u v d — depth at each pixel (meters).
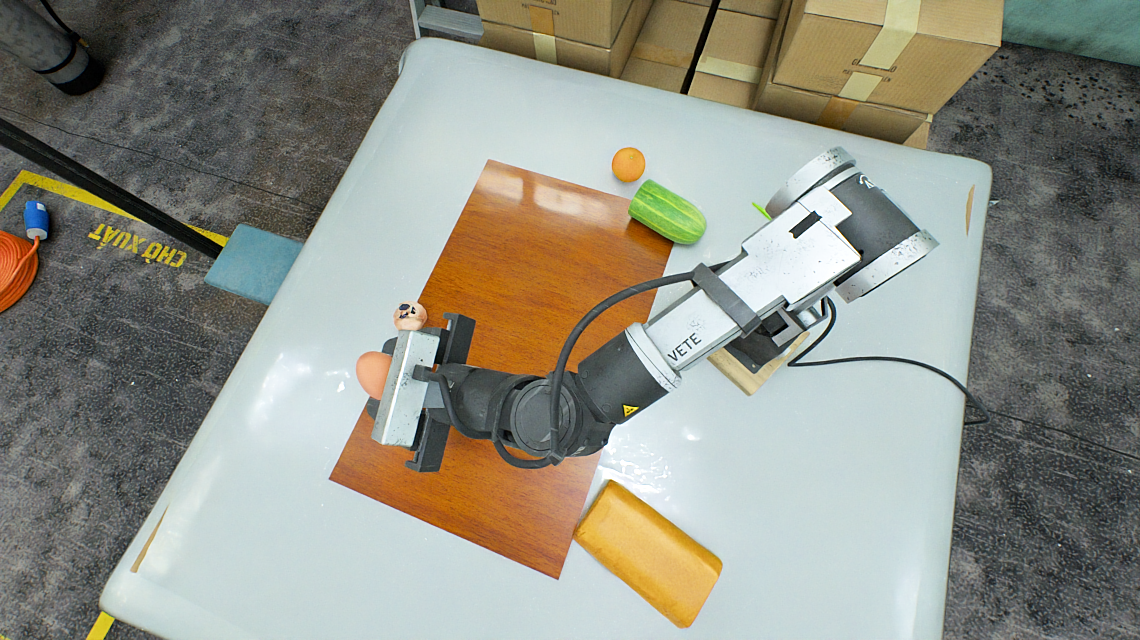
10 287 1.440
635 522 0.568
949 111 1.485
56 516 1.256
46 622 1.175
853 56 0.727
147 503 1.253
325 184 1.542
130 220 1.544
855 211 0.277
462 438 0.684
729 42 1.025
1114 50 1.478
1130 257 1.301
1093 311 1.260
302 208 1.518
